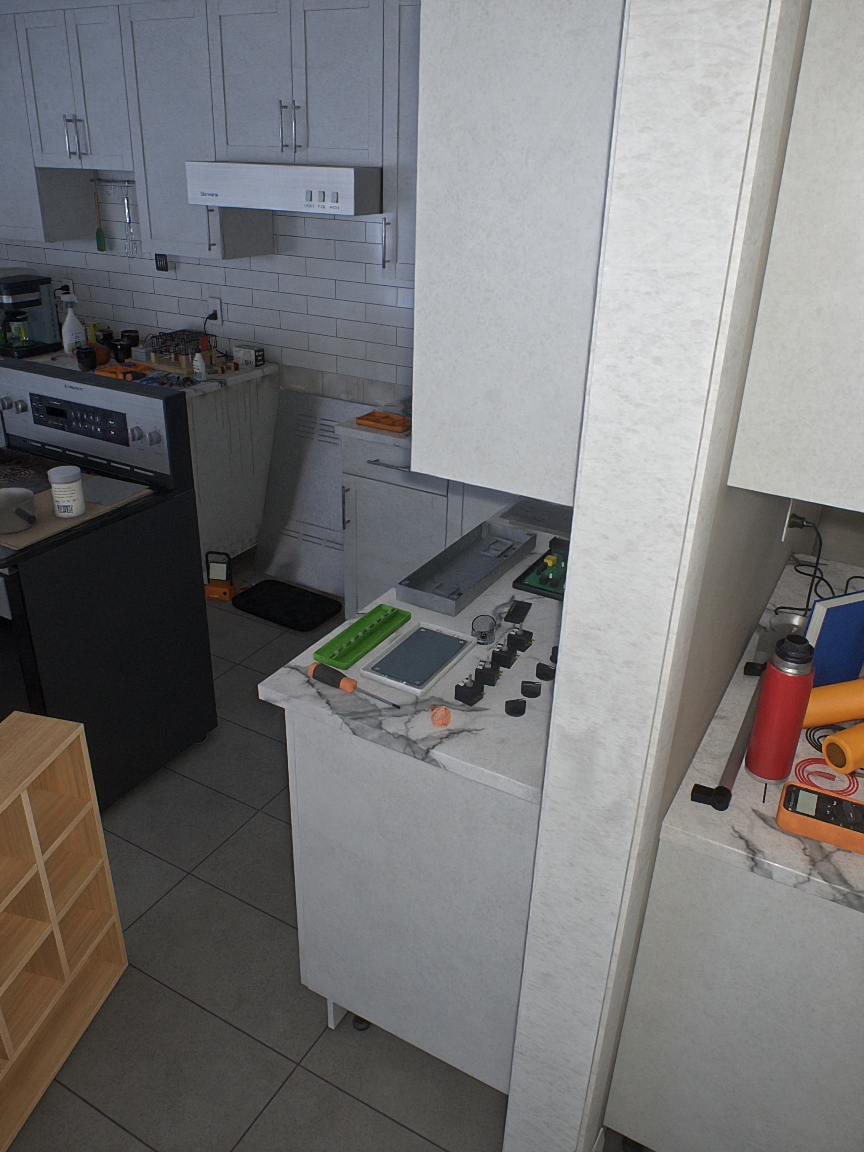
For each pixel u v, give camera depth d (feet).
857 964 4.282
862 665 5.453
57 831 5.956
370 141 9.921
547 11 3.249
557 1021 4.431
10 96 12.374
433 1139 5.891
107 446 8.601
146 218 11.941
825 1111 4.729
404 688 5.385
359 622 6.099
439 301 3.921
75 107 11.831
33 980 6.188
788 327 3.374
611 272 2.911
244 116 10.631
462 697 5.297
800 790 4.589
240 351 12.901
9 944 5.763
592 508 3.269
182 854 8.206
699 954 4.752
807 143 3.111
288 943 7.332
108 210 13.639
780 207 3.232
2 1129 5.775
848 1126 4.689
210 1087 6.167
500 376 3.912
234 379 12.364
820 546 6.498
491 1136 5.922
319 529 13.118
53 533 7.334
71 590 7.540
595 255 3.507
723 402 2.983
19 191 12.985
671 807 4.618
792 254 3.271
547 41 3.290
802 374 3.412
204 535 12.607
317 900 6.078
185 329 13.643
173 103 11.063
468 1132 5.942
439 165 3.683
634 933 4.236
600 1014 4.262
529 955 4.348
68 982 6.223
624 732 3.572
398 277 10.397
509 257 3.685
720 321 2.823
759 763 4.778
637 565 3.265
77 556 7.508
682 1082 5.184
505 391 3.927
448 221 3.758
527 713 5.237
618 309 2.946
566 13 3.220
